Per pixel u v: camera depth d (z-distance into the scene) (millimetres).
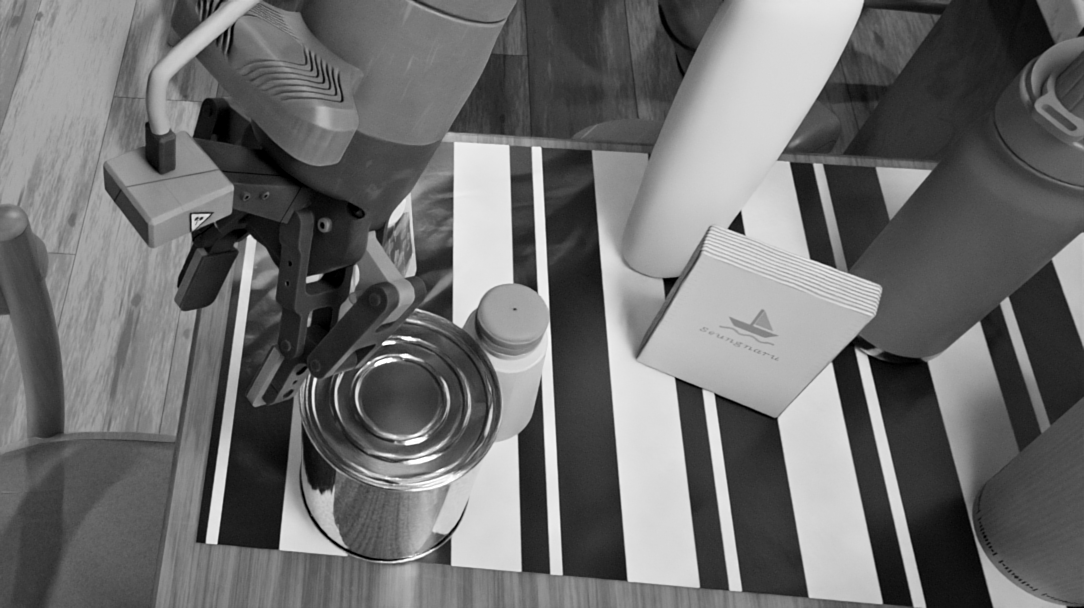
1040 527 528
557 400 635
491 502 602
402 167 389
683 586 574
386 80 360
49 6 1894
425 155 394
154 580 585
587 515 596
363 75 361
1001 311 660
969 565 575
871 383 635
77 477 919
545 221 707
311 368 432
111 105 1761
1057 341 647
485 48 367
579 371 645
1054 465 512
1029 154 486
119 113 1751
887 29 1805
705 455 613
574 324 663
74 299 1556
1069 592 542
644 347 631
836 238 693
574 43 1808
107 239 1613
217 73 354
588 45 1805
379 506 509
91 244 1608
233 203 383
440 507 520
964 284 558
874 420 622
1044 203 498
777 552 581
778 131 545
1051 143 475
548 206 713
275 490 609
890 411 625
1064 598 551
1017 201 504
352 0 354
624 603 570
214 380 650
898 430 618
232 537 595
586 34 1819
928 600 565
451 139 749
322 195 414
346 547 583
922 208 560
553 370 646
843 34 491
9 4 1900
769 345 572
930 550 580
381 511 514
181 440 629
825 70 511
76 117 1749
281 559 588
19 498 909
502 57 1795
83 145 1715
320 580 581
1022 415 621
